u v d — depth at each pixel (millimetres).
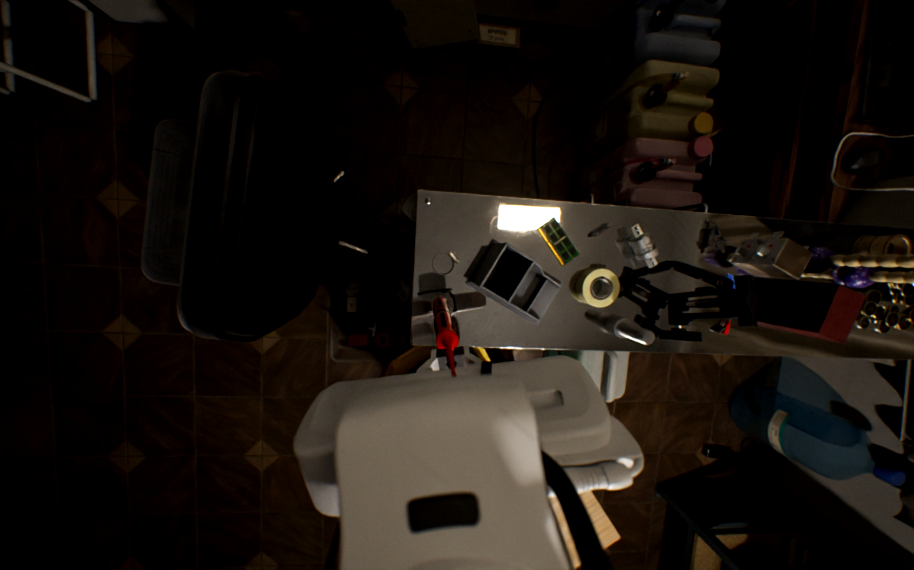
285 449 1302
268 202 401
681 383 1449
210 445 1271
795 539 1277
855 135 755
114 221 1159
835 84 782
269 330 478
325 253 1242
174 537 1293
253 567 1338
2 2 1039
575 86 1272
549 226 391
